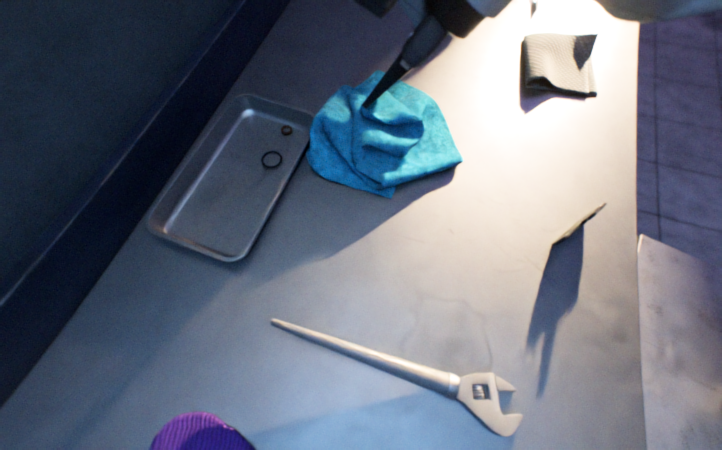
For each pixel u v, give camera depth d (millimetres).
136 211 426
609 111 544
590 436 353
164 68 446
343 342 353
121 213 405
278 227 440
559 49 577
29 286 330
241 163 479
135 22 390
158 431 342
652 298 522
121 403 351
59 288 360
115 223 401
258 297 401
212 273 412
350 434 345
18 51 300
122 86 396
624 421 360
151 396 355
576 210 465
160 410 349
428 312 400
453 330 392
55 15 317
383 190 460
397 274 419
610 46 608
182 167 439
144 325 384
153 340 377
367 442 343
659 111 1765
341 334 387
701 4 255
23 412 347
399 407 357
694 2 256
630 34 622
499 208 463
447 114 531
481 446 345
